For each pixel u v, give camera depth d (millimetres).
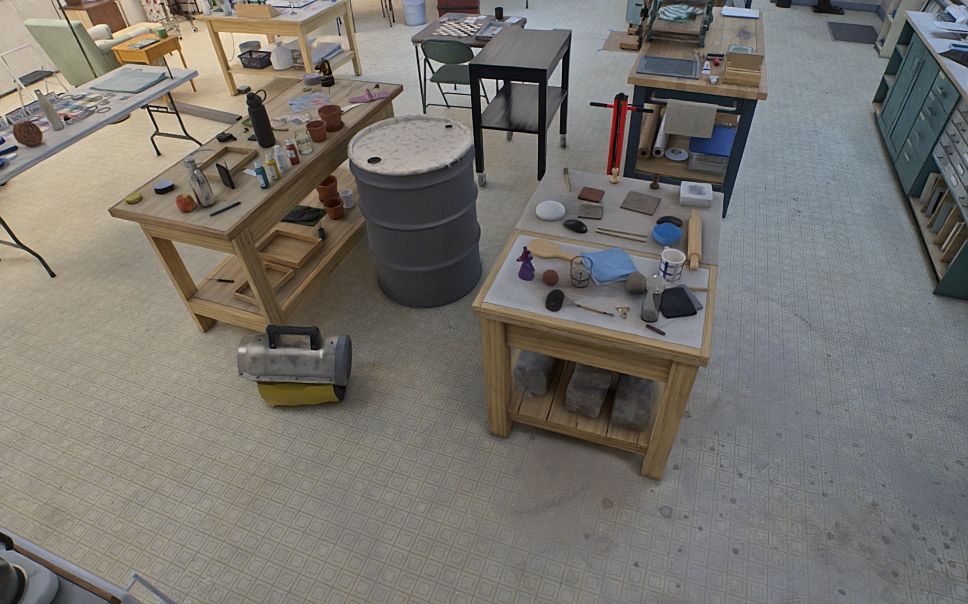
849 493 2193
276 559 2074
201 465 2384
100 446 2464
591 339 1823
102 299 3230
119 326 3052
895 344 2776
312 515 2205
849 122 4662
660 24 3420
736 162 3340
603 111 4899
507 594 1963
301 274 2951
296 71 5183
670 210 2295
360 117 2971
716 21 3955
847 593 1911
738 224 3586
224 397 2662
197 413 2593
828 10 7056
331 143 2756
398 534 2141
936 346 2755
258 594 1978
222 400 2648
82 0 6156
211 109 5078
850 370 2663
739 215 3661
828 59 5796
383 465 2369
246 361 2394
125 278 3372
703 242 2129
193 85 5596
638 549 2067
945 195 3174
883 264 3249
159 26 6302
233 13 4937
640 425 2187
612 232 2192
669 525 2132
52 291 3302
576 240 2162
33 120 3476
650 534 2109
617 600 1934
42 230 3814
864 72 5513
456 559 2063
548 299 1888
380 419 2547
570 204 2347
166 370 2799
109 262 3501
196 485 2312
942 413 2455
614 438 2200
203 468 2372
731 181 3432
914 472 2246
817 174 4030
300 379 2431
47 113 3262
